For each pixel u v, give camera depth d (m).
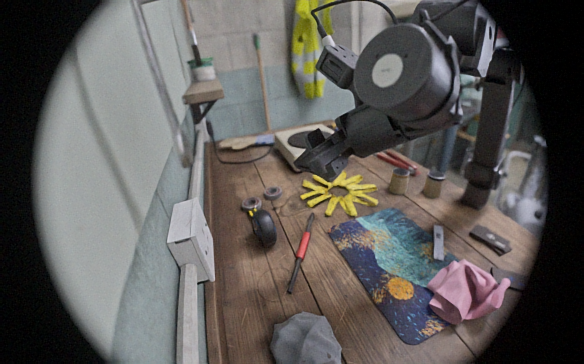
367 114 0.231
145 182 0.187
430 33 0.182
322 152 0.242
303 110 1.552
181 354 0.178
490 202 1.843
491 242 0.417
